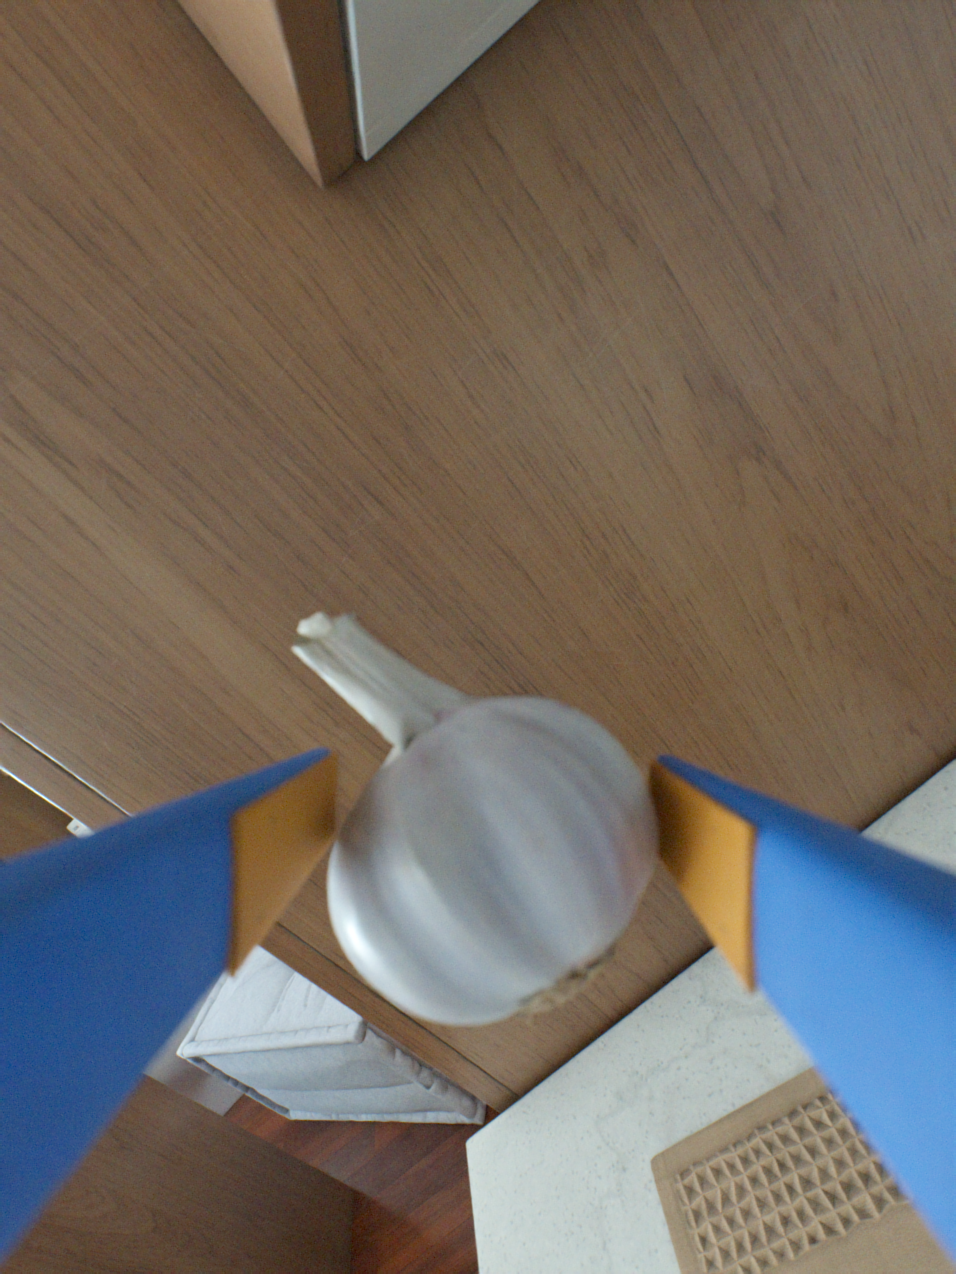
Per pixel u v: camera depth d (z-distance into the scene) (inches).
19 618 9.65
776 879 2.18
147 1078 47.54
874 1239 9.09
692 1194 10.95
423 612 10.79
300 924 12.29
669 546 11.23
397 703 3.84
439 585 10.69
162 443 9.26
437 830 2.79
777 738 13.00
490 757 2.98
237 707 10.71
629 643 11.69
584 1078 14.00
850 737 13.34
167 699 10.45
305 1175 52.64
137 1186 42.01
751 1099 11.53
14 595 9.54
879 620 12.55
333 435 9.65
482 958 2.70
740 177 9.57
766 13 8.96
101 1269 37.45
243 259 8.74
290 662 10.63
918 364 11.02
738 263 9.95
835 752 13.40
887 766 13.79
